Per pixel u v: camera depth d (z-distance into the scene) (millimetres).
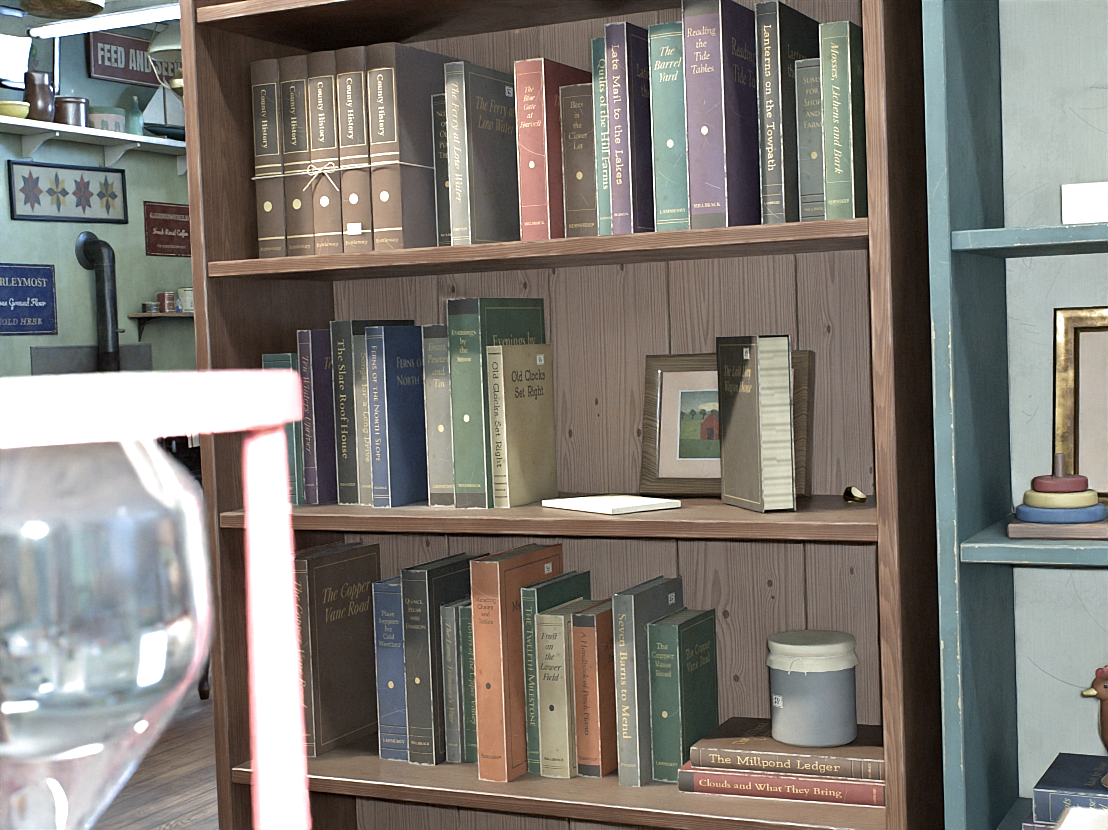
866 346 2009
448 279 2261
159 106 9439
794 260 2045
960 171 1723
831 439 2035
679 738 1965
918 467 1798
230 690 2119
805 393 2011
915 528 1781
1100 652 1908
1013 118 1917
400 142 2043
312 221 2108
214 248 2103
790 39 1854
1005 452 1921
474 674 2008
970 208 1765
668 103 1873
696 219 1849
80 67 9124
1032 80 1905
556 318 2191
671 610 2050
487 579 1990
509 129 2122
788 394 1859
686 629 1982
